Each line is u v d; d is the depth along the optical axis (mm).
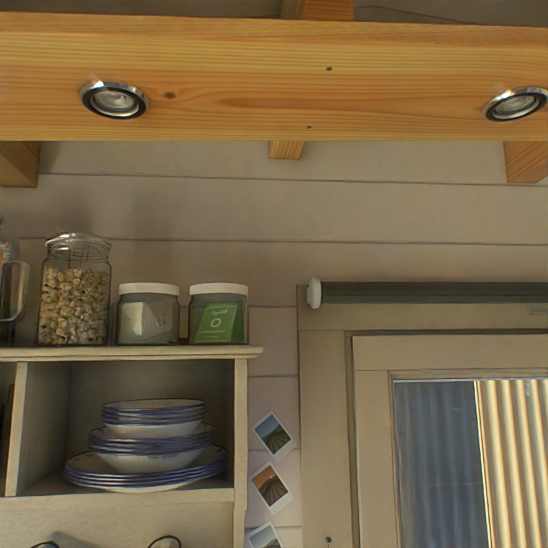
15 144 861
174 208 982
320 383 925
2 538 824
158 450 660
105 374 893
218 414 900
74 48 505
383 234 1018
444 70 578
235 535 825
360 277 994
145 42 501
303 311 949
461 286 915
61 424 835
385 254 1009
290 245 992
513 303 940
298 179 1026
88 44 500
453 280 1014
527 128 743
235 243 980
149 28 496
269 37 508
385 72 576
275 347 948
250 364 936
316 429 908
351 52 535
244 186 1006
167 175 996
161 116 653
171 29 498
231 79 575
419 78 593
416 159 1060
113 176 981
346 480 896
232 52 525
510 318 991
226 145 1020
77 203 963
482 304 990
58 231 949
